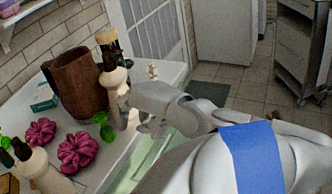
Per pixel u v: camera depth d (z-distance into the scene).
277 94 1.735
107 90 0.521
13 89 0.698
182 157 0.131
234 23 1.869
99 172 0.454
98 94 0.538
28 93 0.745
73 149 0.499
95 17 1.001
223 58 2.159
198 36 2.134
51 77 0.567
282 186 0.120
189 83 2.068
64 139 0.550
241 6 1.734
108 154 0.489
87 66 0.501
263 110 1.637
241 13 1.775
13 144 0.302
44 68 0.540
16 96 0.699
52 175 0.360
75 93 0.507
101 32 0.519
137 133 0.526
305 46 1.290
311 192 0.216
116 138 0.524
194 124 0.320
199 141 0.136
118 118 0.433
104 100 0.562
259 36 2.420
